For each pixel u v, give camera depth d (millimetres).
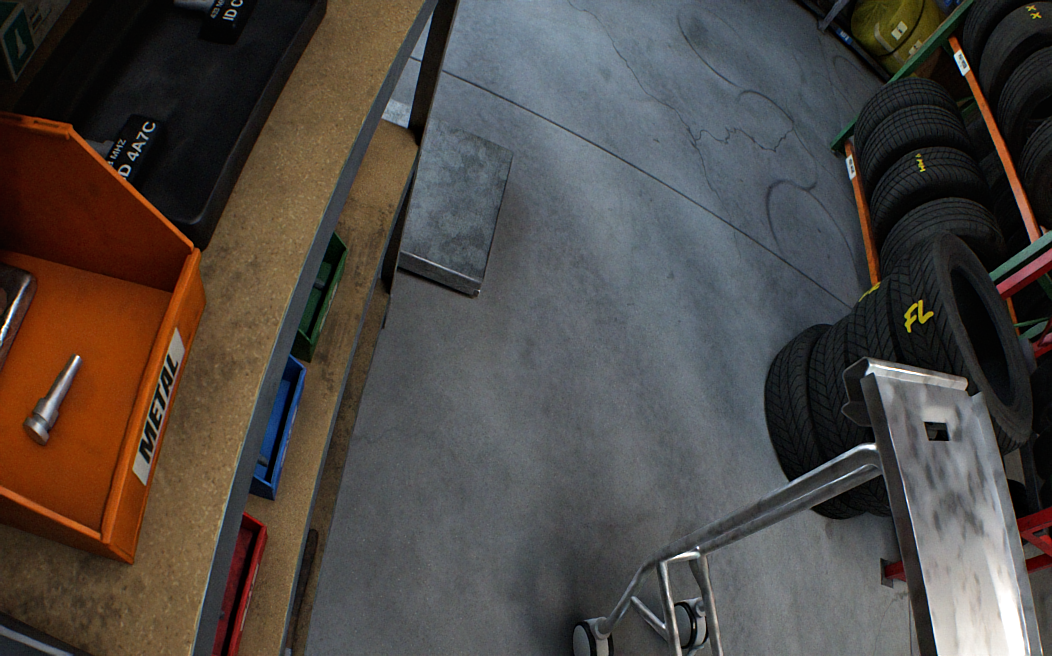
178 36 302
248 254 301
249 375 286
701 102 2229
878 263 2600
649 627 1437
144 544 238
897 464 560
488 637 1240
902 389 643
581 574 1388
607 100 1932
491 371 1416
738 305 1938
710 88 2304
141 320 256
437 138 1431
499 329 1459
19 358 214
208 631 265
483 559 1282
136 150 257
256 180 314
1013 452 2942
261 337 294
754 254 2074
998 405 1215
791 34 3022
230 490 268
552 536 1378
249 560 593
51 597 206
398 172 827
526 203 1615
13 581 196
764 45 2755
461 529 1276
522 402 1435
